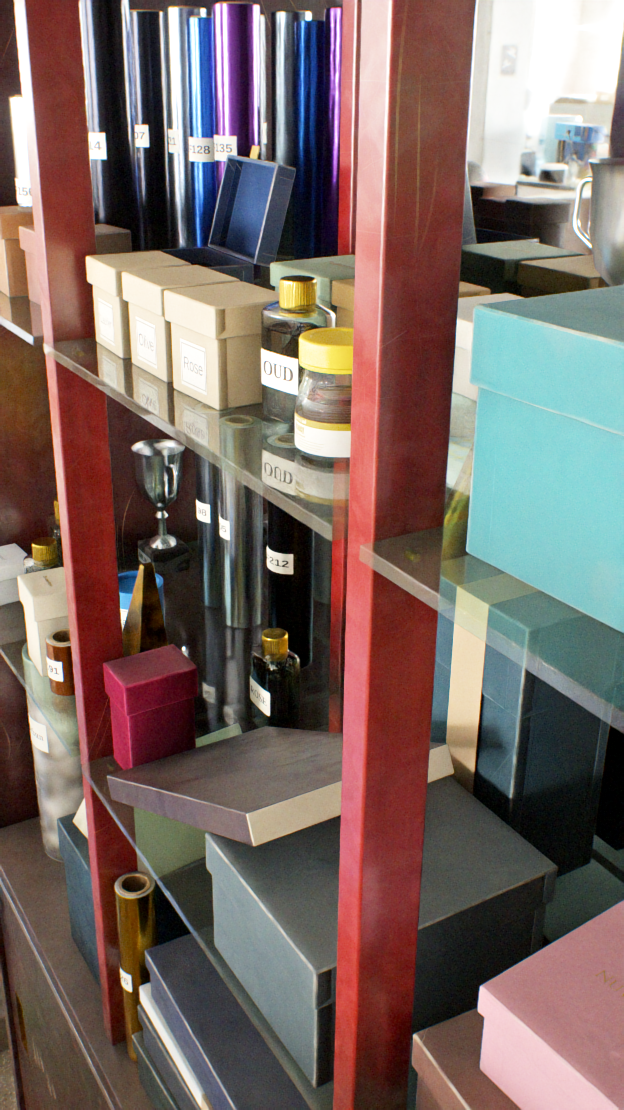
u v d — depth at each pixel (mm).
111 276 788
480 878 727
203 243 1135
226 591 1246
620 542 415
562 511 437
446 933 701
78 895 1238
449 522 853
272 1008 730
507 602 786
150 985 1066
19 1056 1646
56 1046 1371
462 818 785
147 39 1176
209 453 1228
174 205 1168
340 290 825
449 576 826
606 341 396
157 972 1008
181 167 1146
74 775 1377
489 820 783
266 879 724
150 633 1042
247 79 1026
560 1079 550
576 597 441
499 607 779
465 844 759
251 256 1000
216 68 1027
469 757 840
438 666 858
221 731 1232
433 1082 622
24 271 1014
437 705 871
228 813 726
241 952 759
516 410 447
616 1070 541
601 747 844
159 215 1251
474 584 812
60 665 1104
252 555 1225
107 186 1004
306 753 855
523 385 436
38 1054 1497
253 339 688
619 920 636
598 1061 545
